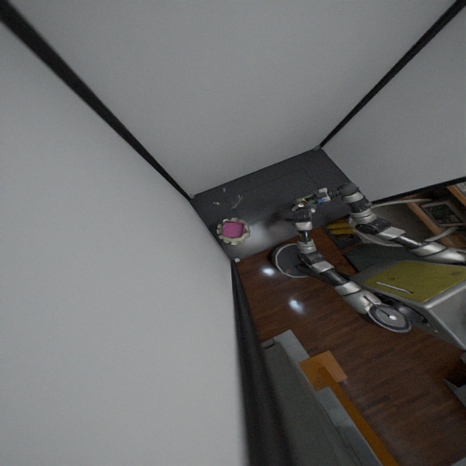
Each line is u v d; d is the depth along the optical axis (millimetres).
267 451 78
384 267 547
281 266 1286
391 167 664
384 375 1389
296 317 1466
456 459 1291
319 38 309
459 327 333
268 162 832
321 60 359
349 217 1171
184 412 65
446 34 390
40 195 70
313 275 1024
